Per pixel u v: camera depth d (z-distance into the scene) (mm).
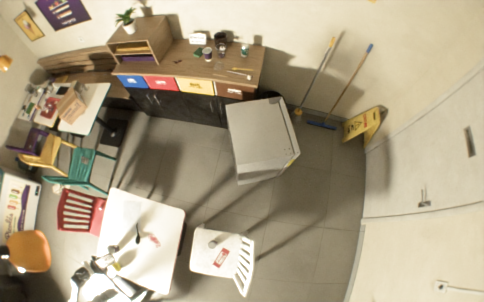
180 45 1571
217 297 1759
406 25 847
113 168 2201
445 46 770
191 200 2093
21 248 311
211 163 2219
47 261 405
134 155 2253
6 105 1439
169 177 2170
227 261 1512
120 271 1183
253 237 1972
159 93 1790
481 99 522
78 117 1608
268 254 1912
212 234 1584
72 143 2319
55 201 2037
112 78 2101
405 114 1474
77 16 1222
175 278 1819
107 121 2389
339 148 2268
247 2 1153
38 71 1935
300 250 1916
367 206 1950
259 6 1170
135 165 2214
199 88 1615
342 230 1965
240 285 1228
